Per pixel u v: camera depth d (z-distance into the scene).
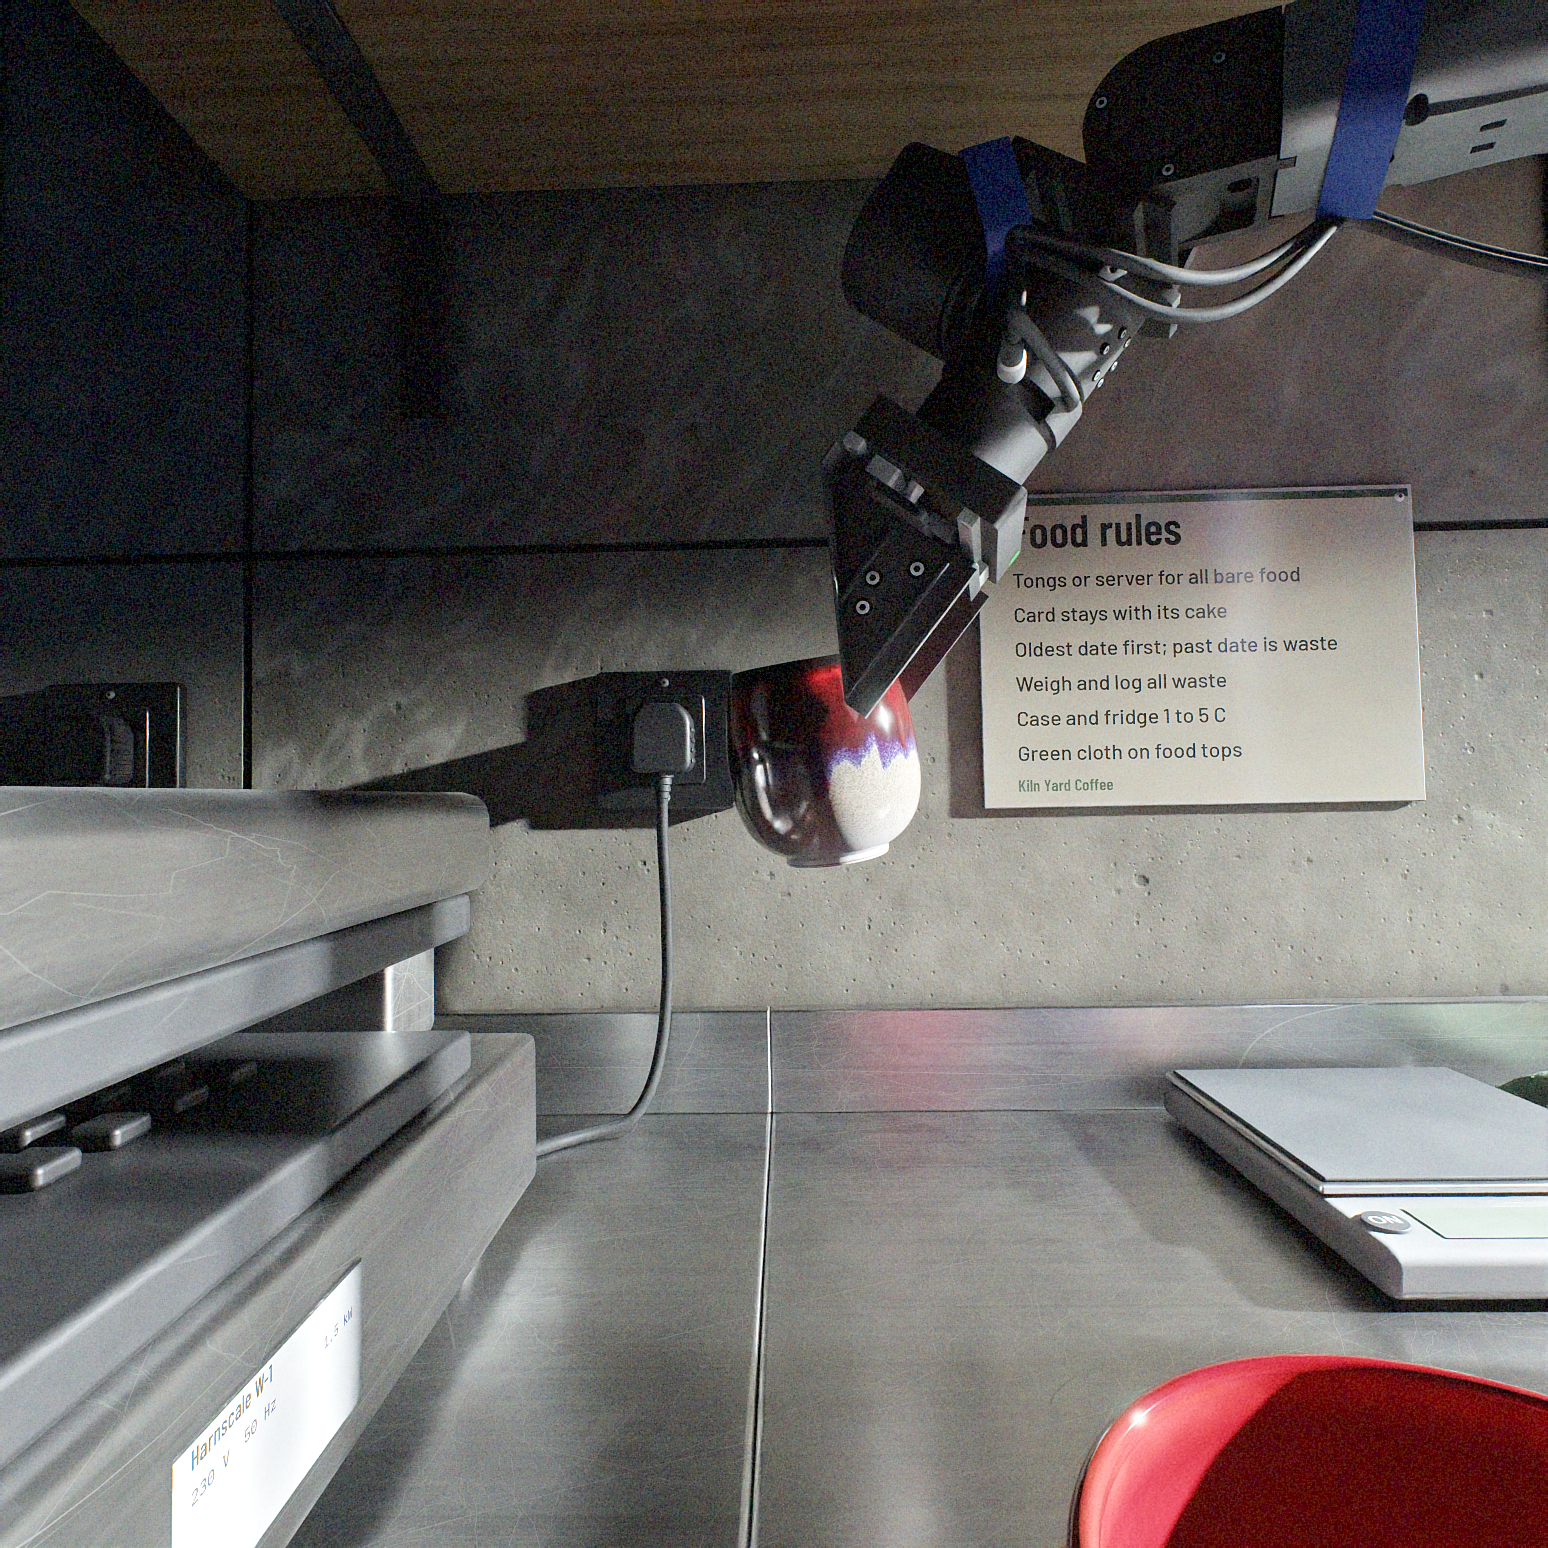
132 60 0.449
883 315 0.405
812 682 0.363
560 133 0.503
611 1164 0.447
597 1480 0.239
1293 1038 0.508
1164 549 0.530
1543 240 0.536
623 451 0.545
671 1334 0.304
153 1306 0.166
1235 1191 0.404
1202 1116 0.448
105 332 0.556
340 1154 0.235
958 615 0.427
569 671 0.541
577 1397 0.273
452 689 0.542
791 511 0.541
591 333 0.548
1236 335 0.538
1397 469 0.533
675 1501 0.232
